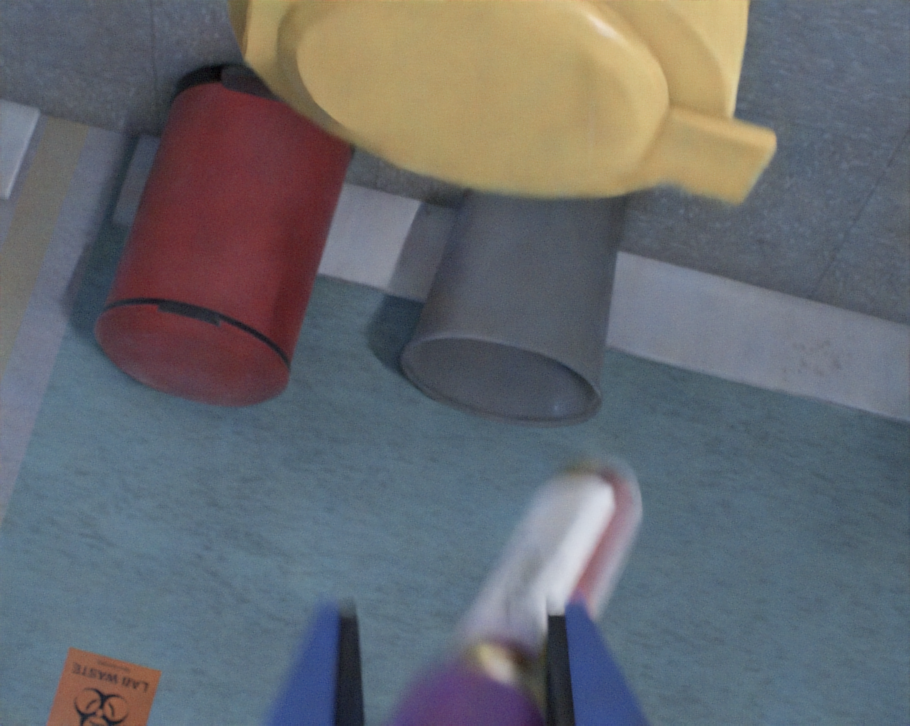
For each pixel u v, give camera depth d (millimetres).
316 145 2650
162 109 2804
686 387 2827
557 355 2526
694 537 2747
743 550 2746
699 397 2823
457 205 2865
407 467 2747
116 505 2690
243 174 2588
